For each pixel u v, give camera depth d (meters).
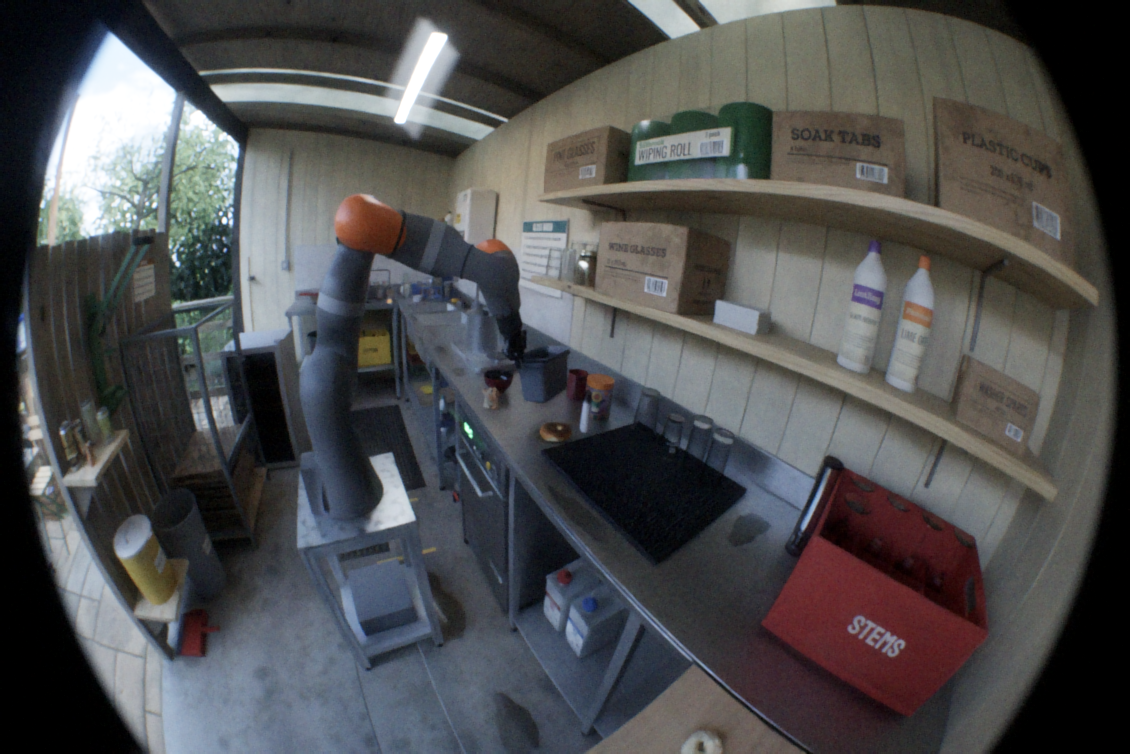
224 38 0.546
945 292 0.421
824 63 0.532
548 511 0.773
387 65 1.412
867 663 0.270
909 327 0.425
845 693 0.277
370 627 0.918
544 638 1.113
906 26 0.267
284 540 1.303
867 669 0.266
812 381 0.755
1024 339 0.227
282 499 1.561
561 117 1.553
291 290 2.609
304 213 2.473
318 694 0.690
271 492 1.573
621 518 0.736
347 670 0.844
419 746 0.666
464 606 1.306
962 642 0.130
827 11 0.447
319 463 0.775
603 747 0.286
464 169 2.880
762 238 0.833
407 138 2.801
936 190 0.337
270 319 2.534
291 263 2.536
